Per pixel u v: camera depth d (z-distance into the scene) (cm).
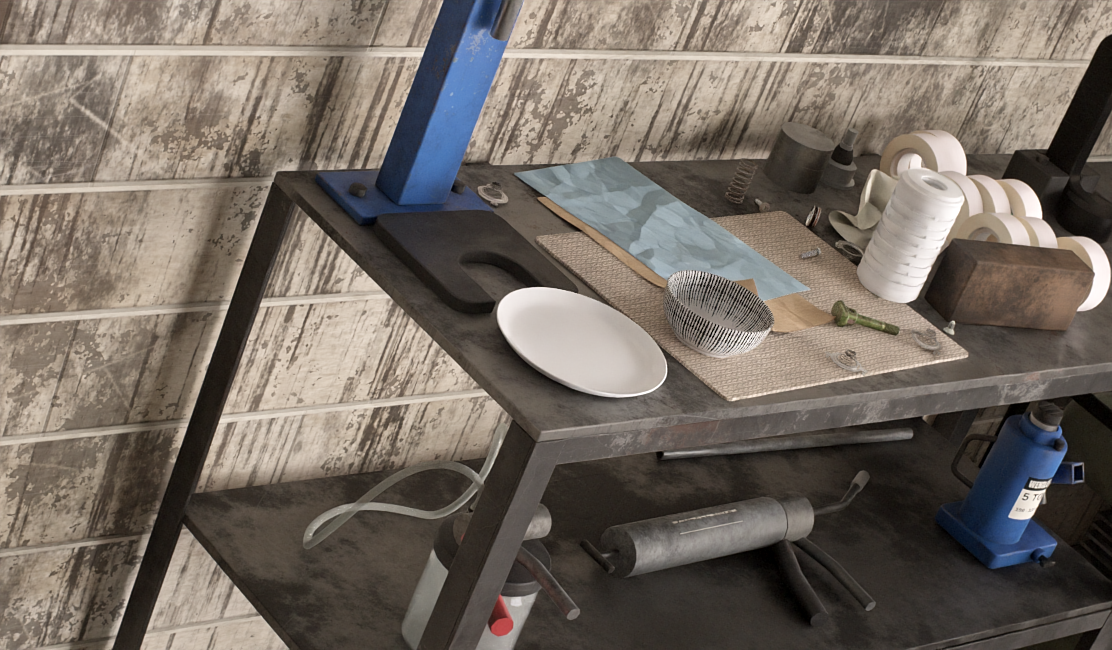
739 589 281.3
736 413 233.4
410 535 267.8
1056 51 314.2
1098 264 274.7
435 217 241.5
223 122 237.5
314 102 243.1
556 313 234.2
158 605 272.3
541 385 223.9
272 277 253.6
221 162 240.3
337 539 262.5
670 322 238.2
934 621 289.9
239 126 239.0
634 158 276.9
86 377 246.0
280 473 271.8
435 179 242.6
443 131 239.5
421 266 232.5
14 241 230.3
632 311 241.6
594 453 223.7
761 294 254.1
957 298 264.1
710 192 272.8
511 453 219.9
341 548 261.3
